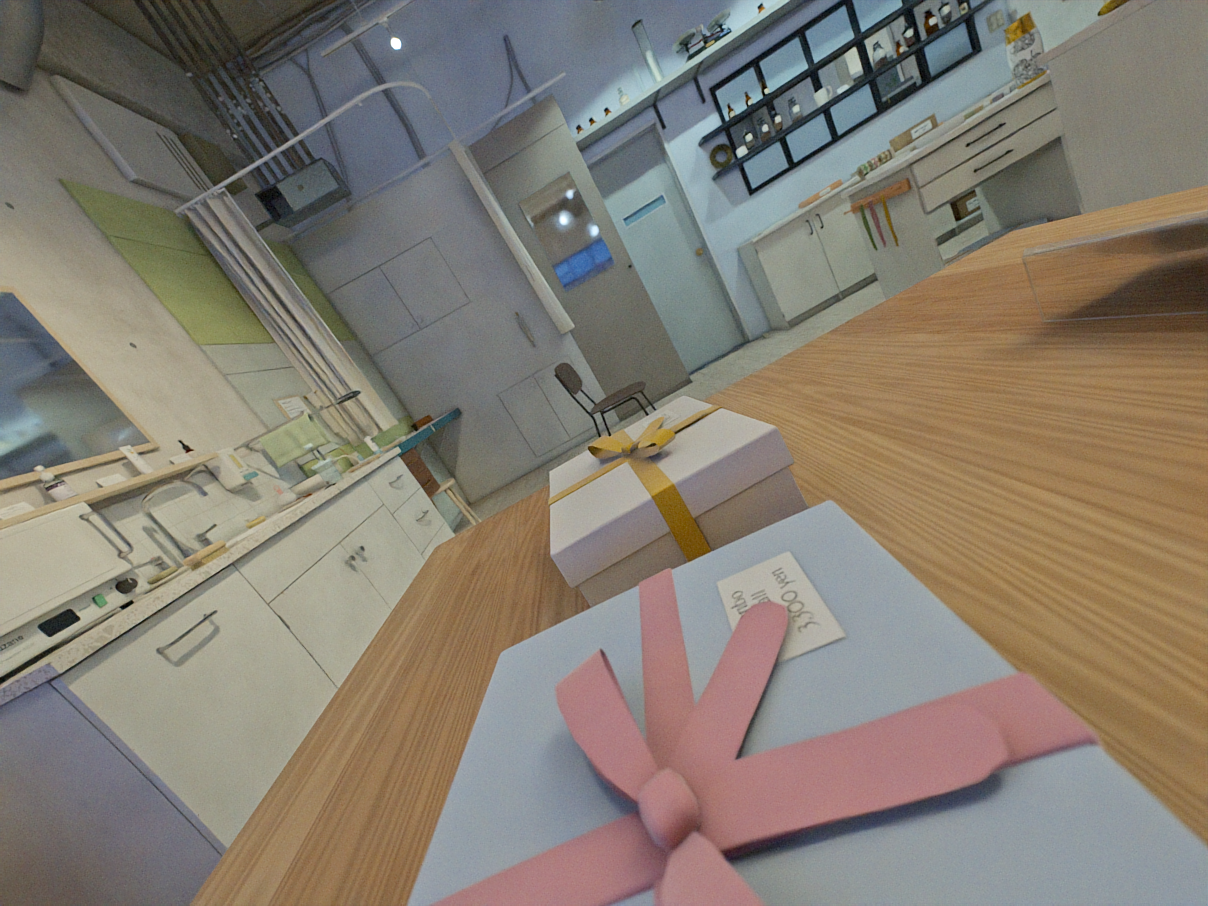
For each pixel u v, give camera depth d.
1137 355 0.261
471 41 4.379
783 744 0.104
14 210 2.281
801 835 0.089
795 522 0.170
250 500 2.498
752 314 5.004
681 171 4.680
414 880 0.194
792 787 0.093
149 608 1.282
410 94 4.434
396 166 4.540
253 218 4.084
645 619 0.162
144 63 3.686
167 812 1.181
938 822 0.082
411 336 4.522
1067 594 0.166
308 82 4.383
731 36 4.239
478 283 4.454
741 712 0.112
